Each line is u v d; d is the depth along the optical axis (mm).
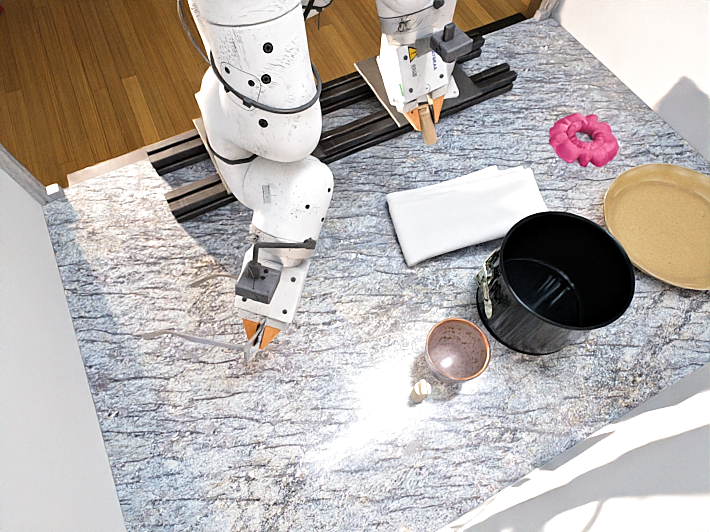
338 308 698
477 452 609
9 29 2105
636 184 798
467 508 580
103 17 2150
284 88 368
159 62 2022
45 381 537
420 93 623
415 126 661
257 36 332
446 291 712
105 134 1838
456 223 718
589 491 383
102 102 1914
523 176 717
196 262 730
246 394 639
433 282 718
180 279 716
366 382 648
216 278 718
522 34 978
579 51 956
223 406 632
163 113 1891
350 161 823
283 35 341
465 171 815
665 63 826
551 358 667
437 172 814
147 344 670
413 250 715
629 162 828
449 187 754
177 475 593
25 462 438
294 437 615
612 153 824
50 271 689
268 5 320
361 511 577
